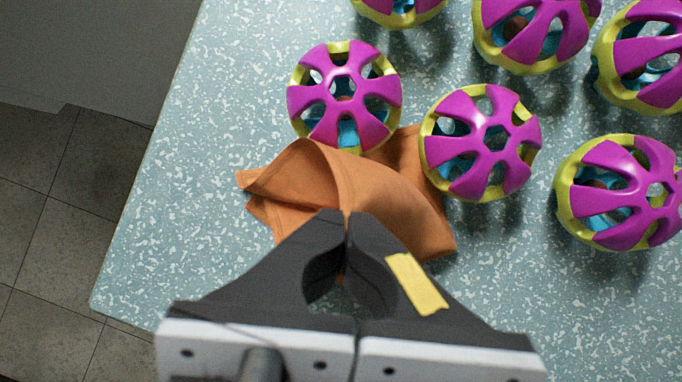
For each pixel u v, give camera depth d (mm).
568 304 332
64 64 603
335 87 332
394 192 218
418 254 291
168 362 89
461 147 255
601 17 327
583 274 331
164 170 336
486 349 94
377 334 93
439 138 264
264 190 306
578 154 282
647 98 271
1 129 1251
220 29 333
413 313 113
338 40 331
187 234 337
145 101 848
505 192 274
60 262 1255
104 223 1250
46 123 1248
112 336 1256
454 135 328
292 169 297
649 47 257
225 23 333
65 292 1257
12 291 1260
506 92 264
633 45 263
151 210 337
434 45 330
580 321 332
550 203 331
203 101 335
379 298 137
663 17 256
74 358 1260
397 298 119
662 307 330
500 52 277
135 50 714
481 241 332
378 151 324
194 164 336
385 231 150
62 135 1248
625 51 267
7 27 493
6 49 511
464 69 330
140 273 338
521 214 331
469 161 328
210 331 87
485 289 333
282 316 93
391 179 223
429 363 90
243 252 336
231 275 337
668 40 251
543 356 333
